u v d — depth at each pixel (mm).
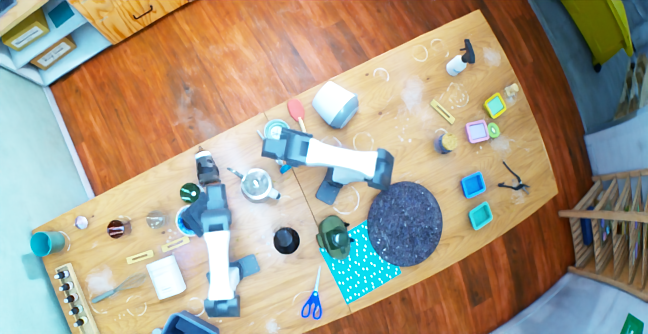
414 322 1768
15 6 1765
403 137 1106
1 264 1478
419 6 1665
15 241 1624
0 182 1708
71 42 2414
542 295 1325
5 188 1724
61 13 2154
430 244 1050
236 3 2161
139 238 1527
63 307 1675
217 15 2216
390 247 1115
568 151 1184
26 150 2048
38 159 2127
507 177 917
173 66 2349
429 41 1029
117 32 2269
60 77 2674
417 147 1085
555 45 1117
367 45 1844
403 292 1804
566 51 1045
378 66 1129
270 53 2096
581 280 991
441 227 1031
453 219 1030
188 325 1446
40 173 2079
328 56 1951
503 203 929
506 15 1346
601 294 667
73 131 2650
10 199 1723
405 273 1113
